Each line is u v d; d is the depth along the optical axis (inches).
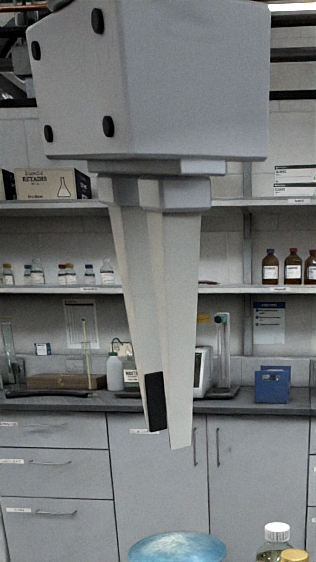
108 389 98.20
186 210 8.41
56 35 7.84
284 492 86.80
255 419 83.19
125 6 6.38
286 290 91.52
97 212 94.64
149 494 88.96
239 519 89.07
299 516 87.97
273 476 86.05
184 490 88.18
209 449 85.46
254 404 83.81
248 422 83.44
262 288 91.76
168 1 6.60
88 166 9.95
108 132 7.25
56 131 8.84
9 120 95.19
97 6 6.69
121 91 6.81
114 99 7.01
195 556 13.89
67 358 103.24
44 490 90.38
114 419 85.15
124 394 88.51
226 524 89.58
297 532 88.96
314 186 87.77
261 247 98.58
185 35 6.86
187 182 8.20
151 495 88.99
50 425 84.82
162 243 8.66
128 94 6.79
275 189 88.12
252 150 7.99
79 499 90.40
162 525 90.67
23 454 88.51
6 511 92.34
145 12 6.52
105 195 9.58
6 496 91.64
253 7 7.17
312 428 82.89
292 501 87.20
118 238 9.94
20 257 102.81
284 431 83.43
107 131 7.27
